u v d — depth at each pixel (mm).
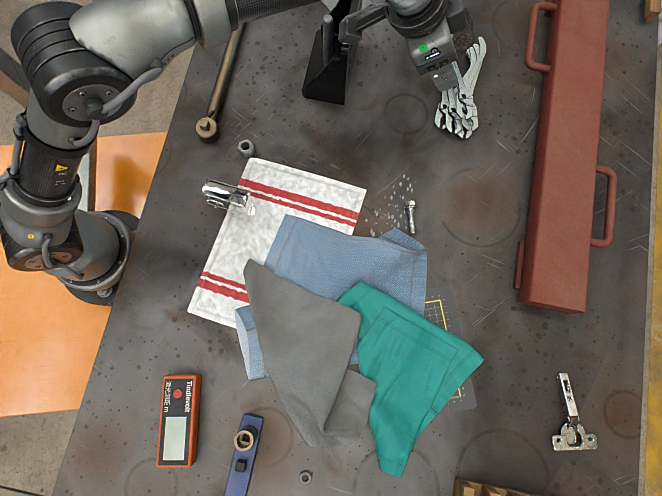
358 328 605
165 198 670
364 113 705
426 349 609
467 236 660
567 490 582
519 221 665
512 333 628
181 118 701
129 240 682
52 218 471
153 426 596
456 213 668
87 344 742
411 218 649
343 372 593
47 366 733
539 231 609
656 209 1510
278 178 674
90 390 606
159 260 648
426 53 488
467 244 657
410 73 722
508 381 613
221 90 692
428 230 661
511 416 602
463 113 675
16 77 565
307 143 692
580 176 627
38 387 726
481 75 722
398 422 585
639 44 737
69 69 307
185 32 335
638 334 628
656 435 1346
